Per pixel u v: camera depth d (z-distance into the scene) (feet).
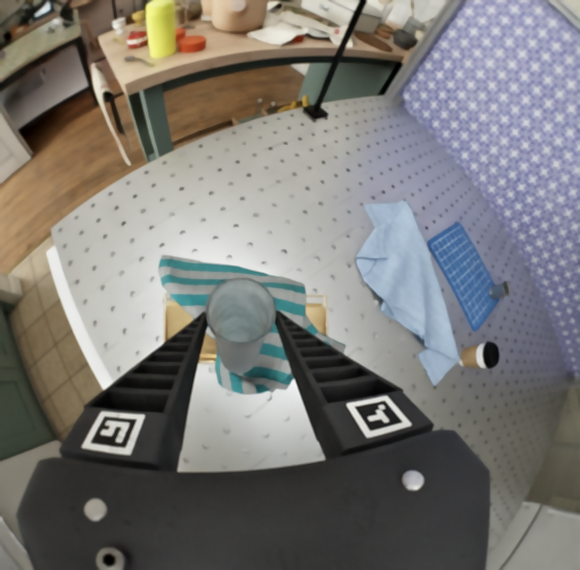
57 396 2.613
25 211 2.974
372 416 0.258
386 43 2.418
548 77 1.055
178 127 4.431
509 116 1.724
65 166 3.459
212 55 1.396
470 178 2.654
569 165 1.458
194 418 1.250
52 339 2.808
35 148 3.229
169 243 1.456
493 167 2.295
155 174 1.536
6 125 1.894
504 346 2.079
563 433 3.639
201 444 1.218
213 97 4.922
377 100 2.564
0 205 2.708
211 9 1.305
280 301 1.419
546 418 2.126
